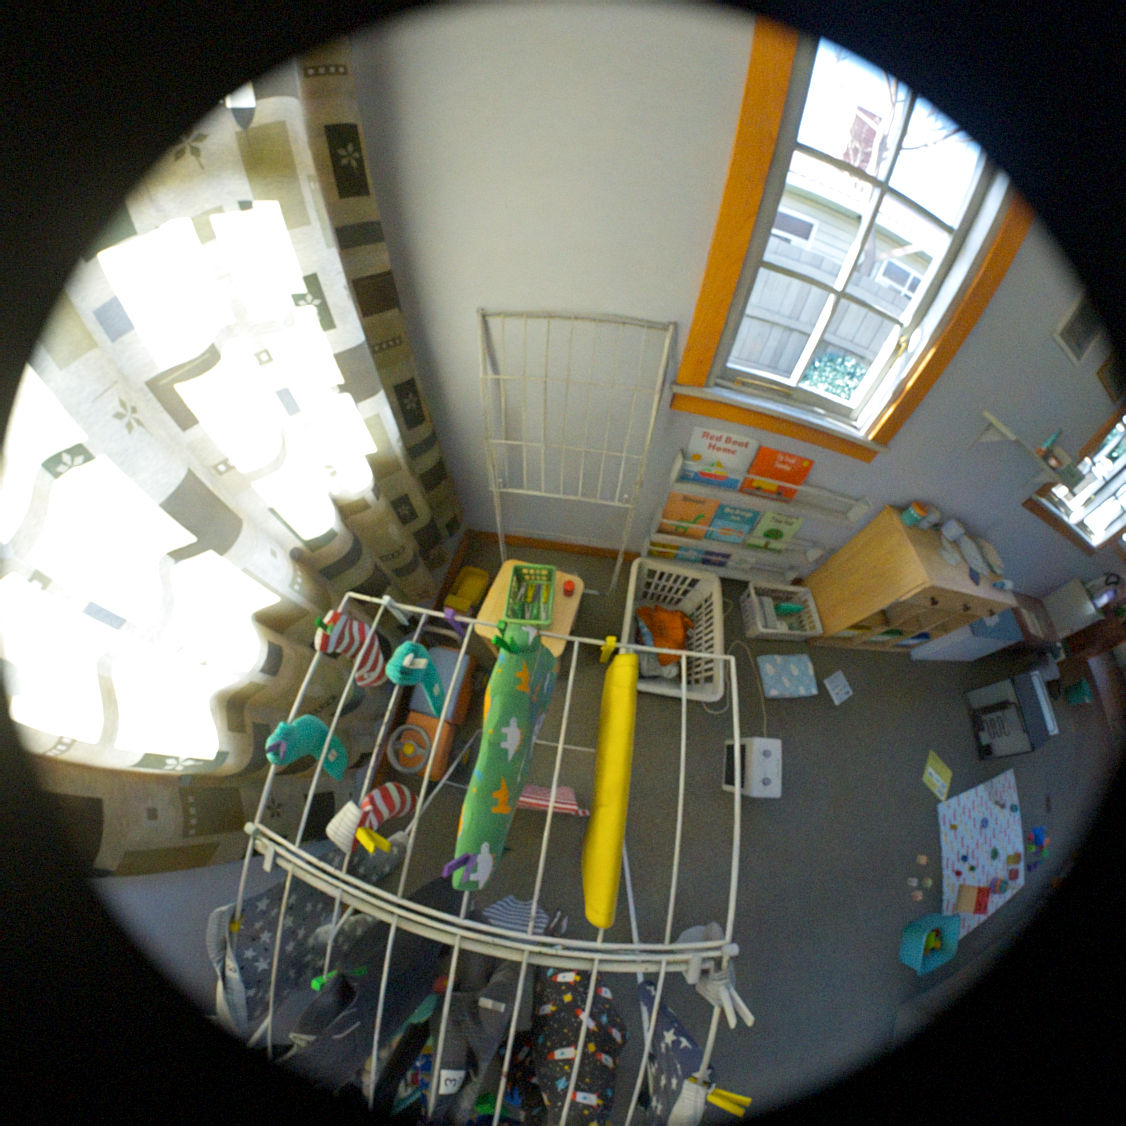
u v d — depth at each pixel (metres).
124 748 0.154
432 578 1.214
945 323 0.401
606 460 1.119
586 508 1.367
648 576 1.613
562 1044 0.152
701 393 0.793
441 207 0.457
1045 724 0.631
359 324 0.525
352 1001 0.106
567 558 1.656
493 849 0.227
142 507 0.209
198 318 0.205
